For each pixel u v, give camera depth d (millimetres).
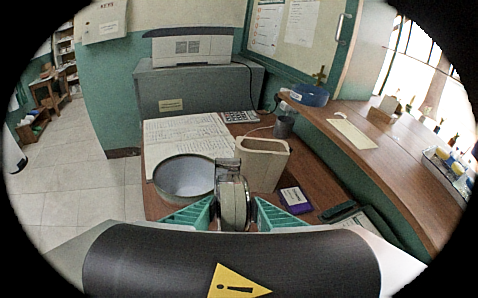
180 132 801
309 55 649
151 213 503
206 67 850
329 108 561
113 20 748
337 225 497
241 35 1172
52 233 898
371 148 408
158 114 962
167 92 887
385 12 368
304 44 649
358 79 588
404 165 367
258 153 477
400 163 372
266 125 929
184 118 893
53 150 1620
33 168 1355
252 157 487
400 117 616
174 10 891
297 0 557
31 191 1131
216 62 879
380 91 2264
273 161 494
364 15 381
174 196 412
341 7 403
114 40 916
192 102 973
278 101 903
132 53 1043
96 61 977
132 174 1527
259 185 577
